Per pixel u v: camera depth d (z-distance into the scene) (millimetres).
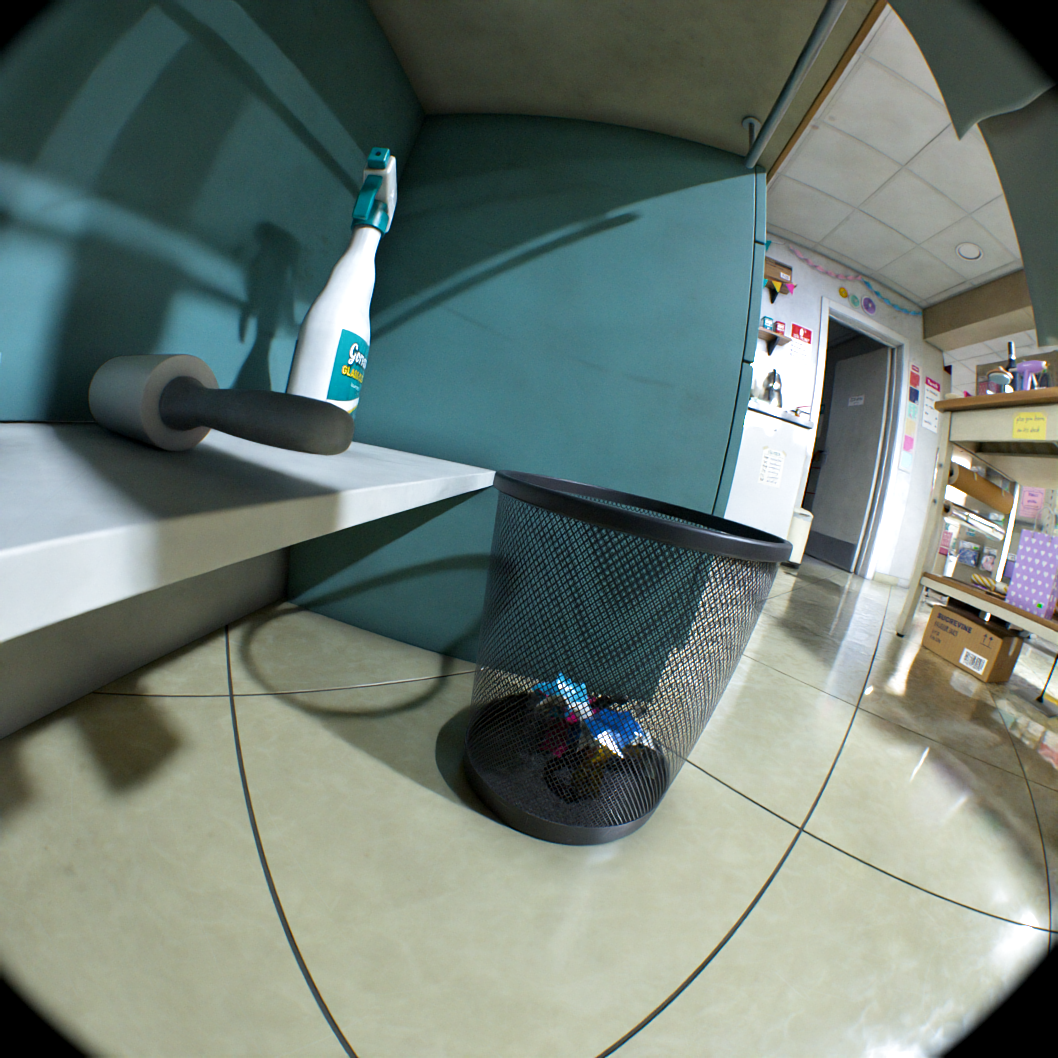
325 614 611
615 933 196
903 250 1762
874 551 2588
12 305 106
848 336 3476
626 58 312
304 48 215
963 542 2122
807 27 150
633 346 504
